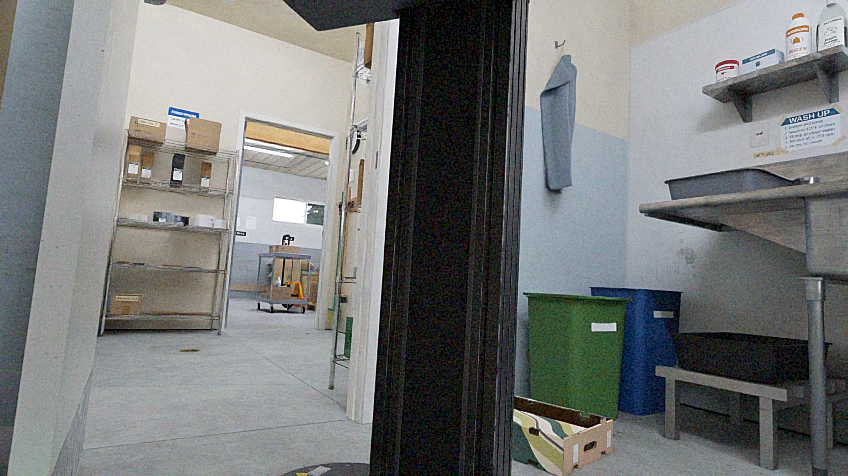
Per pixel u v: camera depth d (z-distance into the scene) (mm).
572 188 2485
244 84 4613
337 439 1572
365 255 1864
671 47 2602
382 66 1919
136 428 1567
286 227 10963
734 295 2208
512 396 646
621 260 2678
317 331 4726
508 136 596
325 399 2083
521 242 2264
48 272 599
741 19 2310
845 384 1773
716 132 2353
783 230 1777
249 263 10473
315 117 4989
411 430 590
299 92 4910
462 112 616
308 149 7869
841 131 1937
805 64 1914
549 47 2449
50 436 590
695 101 2459
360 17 689
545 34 2438
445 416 577
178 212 4239
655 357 2163
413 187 627
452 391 578
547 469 1393
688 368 1797
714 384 1680
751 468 1521
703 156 2395
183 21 4348
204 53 4431
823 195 1479
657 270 2536
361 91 4901
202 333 4070
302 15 693
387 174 1871
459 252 595
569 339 1904
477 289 582
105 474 1207
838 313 1885
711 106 2387
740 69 2290
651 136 2647
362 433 1648
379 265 1830
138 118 3844
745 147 2235
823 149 1982
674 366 1930
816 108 2017
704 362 1747
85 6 635
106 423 1599
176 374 2412
